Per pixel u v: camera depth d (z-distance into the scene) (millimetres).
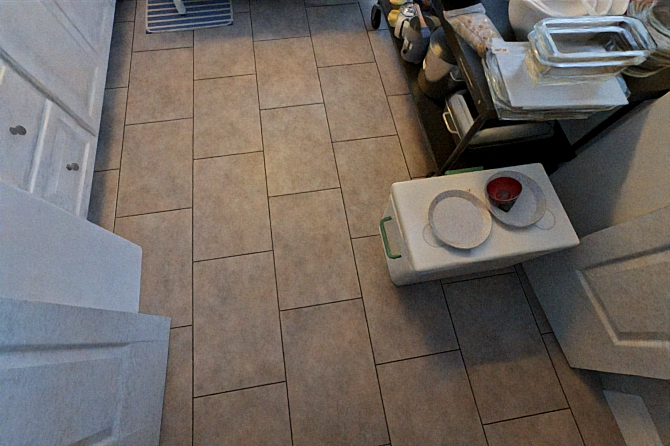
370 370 1122
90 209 1327
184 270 1240
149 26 1739
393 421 1065
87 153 1237
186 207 1342
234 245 1284
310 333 1164
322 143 1482
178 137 1475
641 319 852
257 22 1782
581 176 1114
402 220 961
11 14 985
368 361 1133
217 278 1232
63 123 1136
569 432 1067
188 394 1079
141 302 1190
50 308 649
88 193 1207
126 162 1417
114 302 1046
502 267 1250
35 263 772
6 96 924
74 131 1184
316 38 1746
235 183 1391
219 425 1048
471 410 1083
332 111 1555
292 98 1580
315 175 1416
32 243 772
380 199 1379
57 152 1089
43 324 631
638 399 1002
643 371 876
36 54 1059
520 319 1202
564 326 1120
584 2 769
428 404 1086
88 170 1227
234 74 1631
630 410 1025
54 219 848
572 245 947
